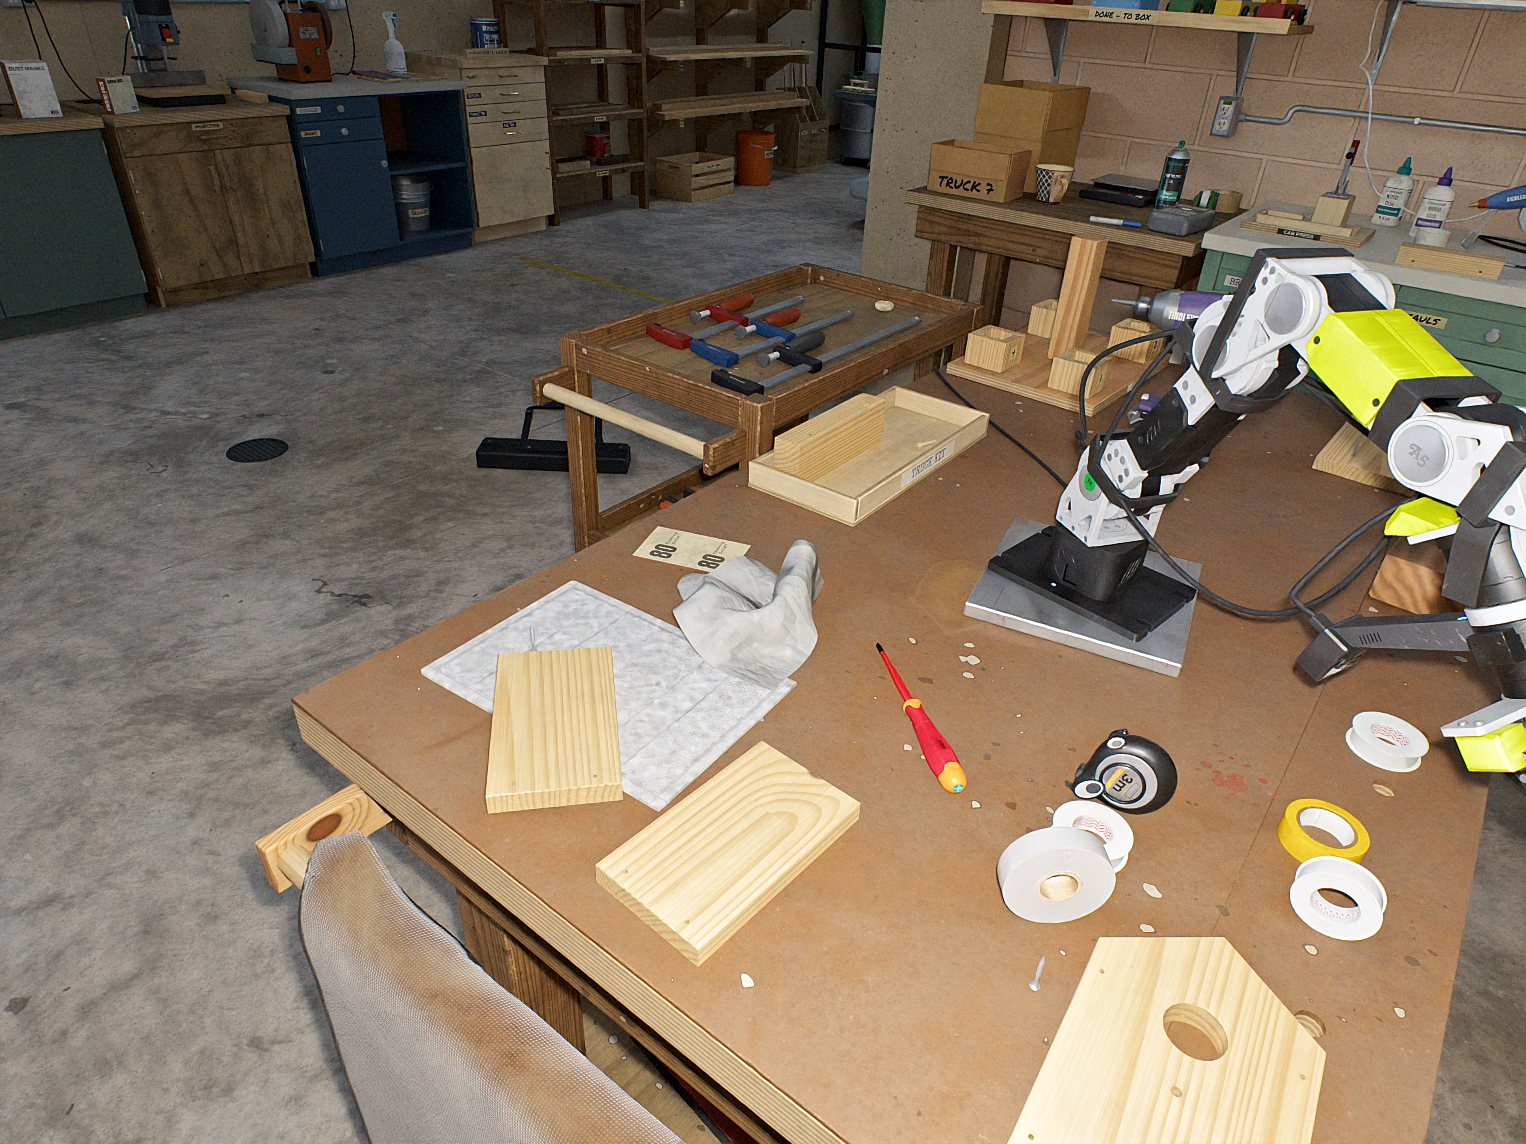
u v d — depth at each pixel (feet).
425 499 9.577
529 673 2.754
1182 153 8.768
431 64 16.876
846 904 2.213
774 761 2.514
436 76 16.331
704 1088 2.445
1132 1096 1.796
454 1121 2.340
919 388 5.029
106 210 12.952
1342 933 2.175
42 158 12.205
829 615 3.208
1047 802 2.520
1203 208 8.427
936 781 2.567
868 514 3.799
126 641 7.426
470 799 2.434
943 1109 1.822
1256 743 2.758
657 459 10.598
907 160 10.928
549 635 3.019
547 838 2.338
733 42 23.584
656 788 2.479
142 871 5.605
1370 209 8.773
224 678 7.107
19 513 8.982
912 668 2.983
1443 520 2.045
